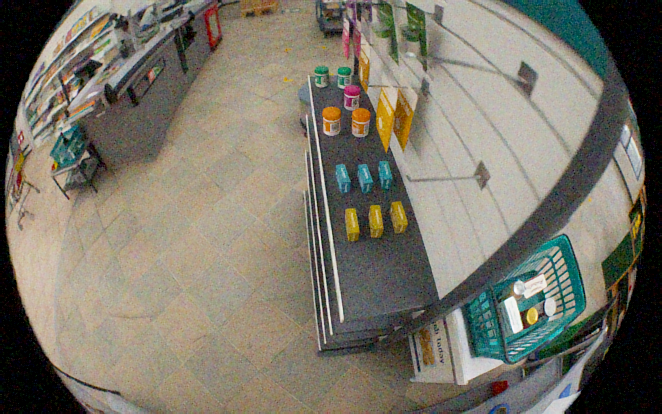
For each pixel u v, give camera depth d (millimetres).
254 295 1400
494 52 252
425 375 900
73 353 893
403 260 568
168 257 1522
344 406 1024
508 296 672
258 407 1008
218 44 3716
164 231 1639
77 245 1516
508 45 219
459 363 605
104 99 1275
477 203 365
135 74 1539
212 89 2749
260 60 3153
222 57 3354
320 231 857
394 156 754
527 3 136
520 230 244
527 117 226
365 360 1179
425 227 580
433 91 455
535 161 226
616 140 92
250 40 3729
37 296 1042
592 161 124
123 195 1843
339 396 1061
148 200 1803
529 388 566
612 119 83
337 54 3194
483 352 638
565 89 151
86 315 1163
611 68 53
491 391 854
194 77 2951
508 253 268
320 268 1021
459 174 412
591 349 316
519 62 211
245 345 1224
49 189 1948
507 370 1015
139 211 1740
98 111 1324
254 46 3523
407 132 525
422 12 326
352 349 1168
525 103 224
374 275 550
